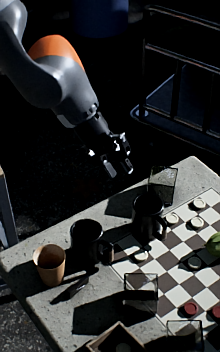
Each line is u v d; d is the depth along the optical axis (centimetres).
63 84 103.5
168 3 415.1
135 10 402.7
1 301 200.5
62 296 119.2
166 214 139.3
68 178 254.9
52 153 268.9
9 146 272.9
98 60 340.9
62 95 104.3
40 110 297.5
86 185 250.8
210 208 141.0
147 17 200.5
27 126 286.0
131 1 416.6
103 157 122.1
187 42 362.8
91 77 324.7
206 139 233.6
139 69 332.8
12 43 100.9
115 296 119.4
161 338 111.0
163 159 266.4
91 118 112.2
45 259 122.0
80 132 113.6
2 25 100.7
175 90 224.1
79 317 114.9
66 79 104.4
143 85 234.0
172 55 213.4
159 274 124.3
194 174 151.3
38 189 248.8
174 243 131.7
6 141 276.0
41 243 131.2
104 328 112.8
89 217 138.2
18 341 187.0
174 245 131.2
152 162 264.5
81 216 138.4
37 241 131.6
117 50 351.6
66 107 108.9
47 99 104.3
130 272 124.7
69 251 129.4
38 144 274.3
